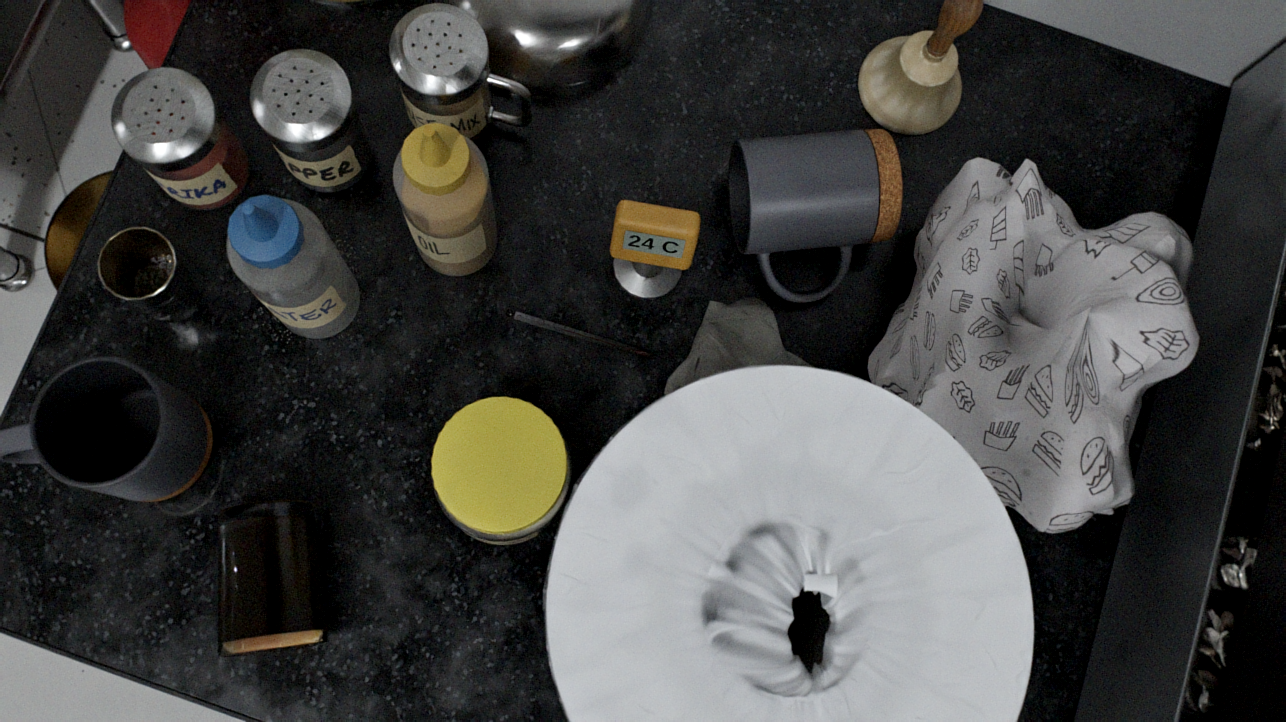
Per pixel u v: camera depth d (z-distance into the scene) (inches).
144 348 35.61
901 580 20.41
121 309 35.80
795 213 34.40
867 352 36.76
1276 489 27.38
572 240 36.98
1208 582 29.35
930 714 20.03
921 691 20.10
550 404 35.91
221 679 33.88
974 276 32.11
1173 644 29.92
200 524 34.69
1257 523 35.10
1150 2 36.53
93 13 59.75
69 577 34.21
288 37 37.79
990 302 32.00
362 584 34.59
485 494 31.20
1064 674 35.15
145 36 50.35
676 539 20.38
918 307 33.01
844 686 20.01
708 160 37.74
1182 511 31.78
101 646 33.88
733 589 35.08
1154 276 29.61
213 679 33.87
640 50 38.35
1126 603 33.10
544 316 36.45
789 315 36.86
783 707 19.89
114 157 62.32
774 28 38.74
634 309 36.64
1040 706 34.93
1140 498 34.43
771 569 20.41
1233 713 26.02
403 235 36.72
